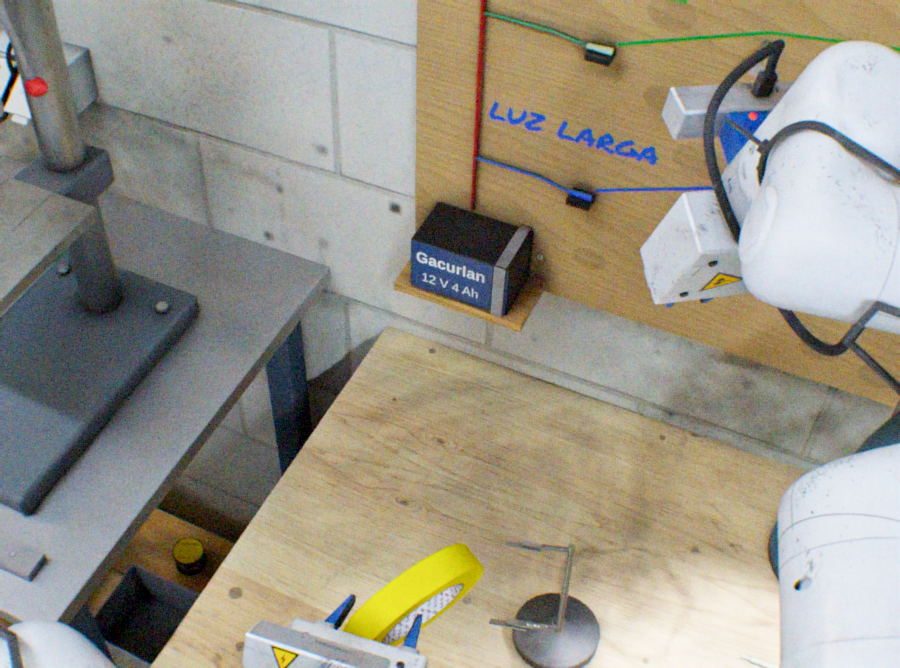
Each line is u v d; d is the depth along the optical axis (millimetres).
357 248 1357
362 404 1336
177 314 1297
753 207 544
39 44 1030
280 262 1406
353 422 1316
